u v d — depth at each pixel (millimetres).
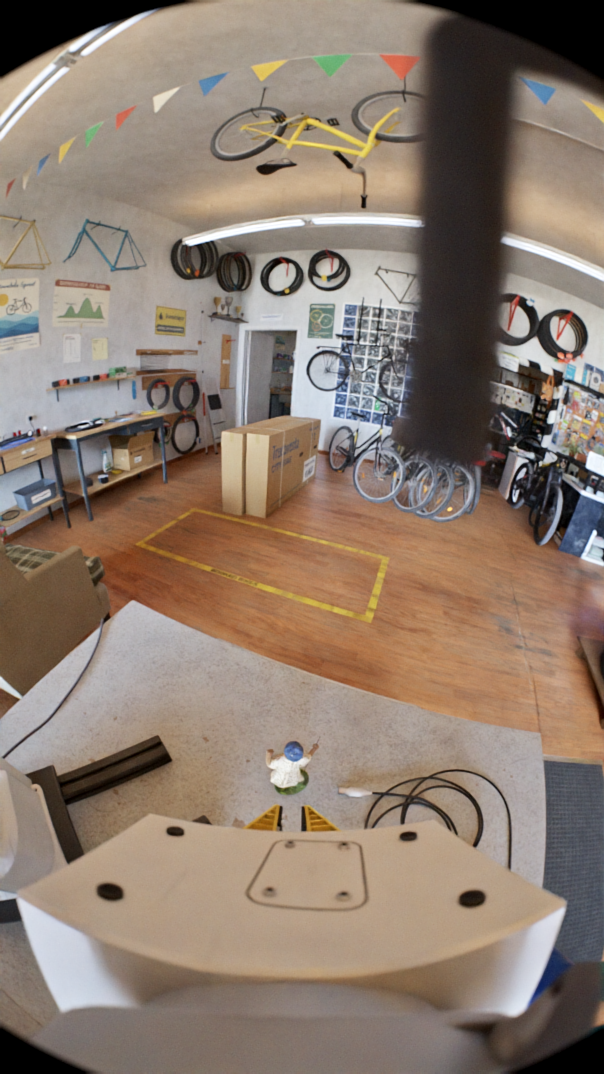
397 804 298
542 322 2729
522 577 2418
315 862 61
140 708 387
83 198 1222
